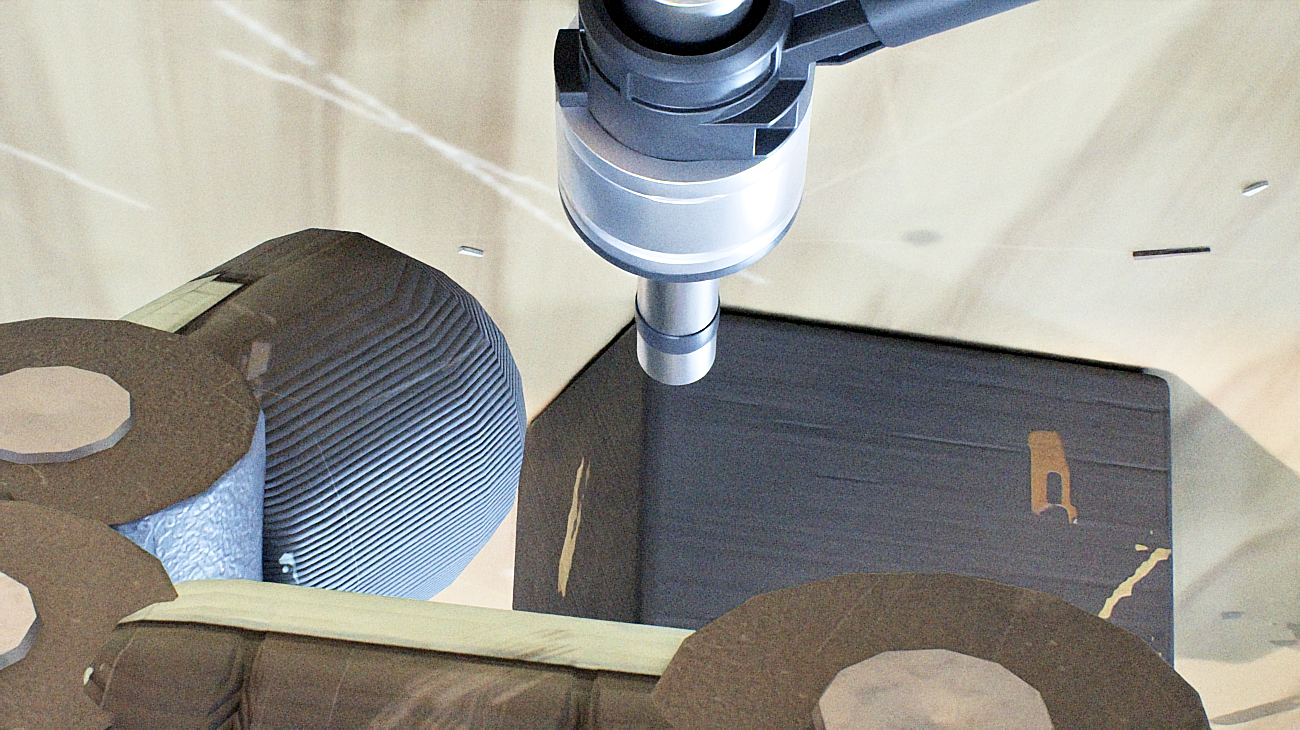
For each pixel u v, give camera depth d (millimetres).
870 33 222
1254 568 403
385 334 181
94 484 162
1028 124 266
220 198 292
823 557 307
